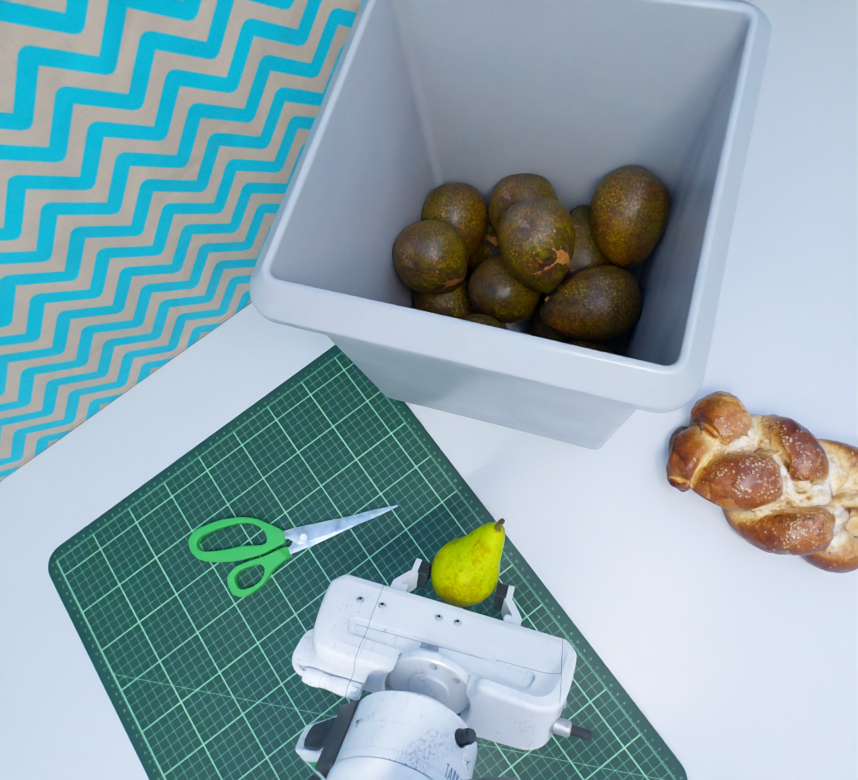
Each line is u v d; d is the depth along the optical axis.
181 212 0.642
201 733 0.678
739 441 0.656
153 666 0.704
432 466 0.731
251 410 0.778
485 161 0.678
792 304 0.739
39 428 0.762
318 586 0.708
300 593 0.708
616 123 0.578
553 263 0.594
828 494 0.627
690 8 0.460
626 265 0.633
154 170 0.585
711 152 0.460
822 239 0.757
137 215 0.612
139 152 0.562
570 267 0.657
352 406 0.764
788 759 0.610
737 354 0.729
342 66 0.478
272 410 0.775
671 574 0.670
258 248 0.753
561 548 0.691
